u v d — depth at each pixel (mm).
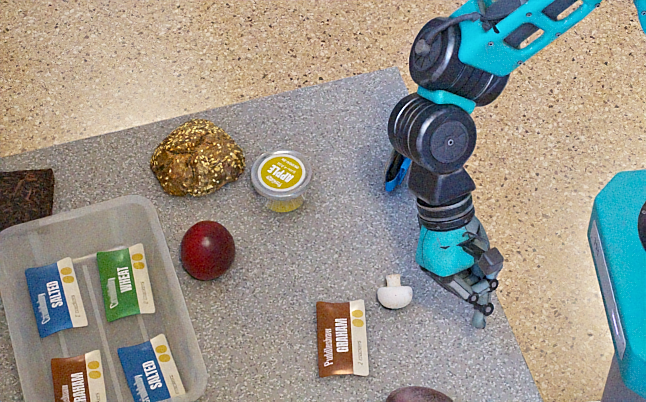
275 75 3141
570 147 2993
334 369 1620
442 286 1540
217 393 1616
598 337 2705
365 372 1619
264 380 1625
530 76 3119
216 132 1809
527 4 1345
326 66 3154
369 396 1608
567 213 2887
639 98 3071
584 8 1352
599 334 2709
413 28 3218
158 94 3116
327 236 1747
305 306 1685
